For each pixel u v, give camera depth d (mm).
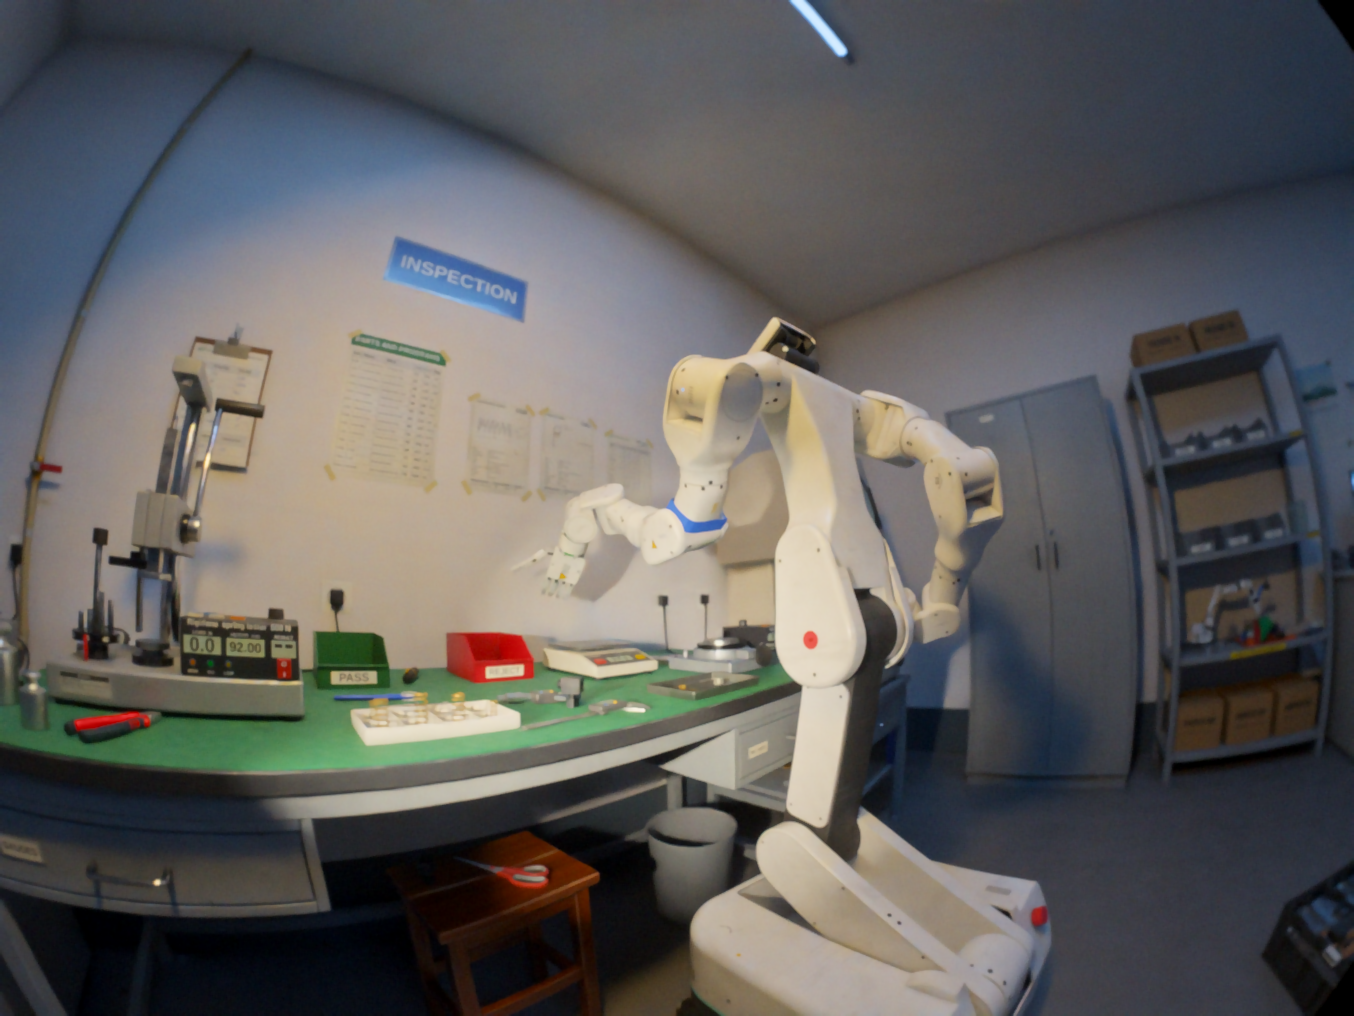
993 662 1725
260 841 329
